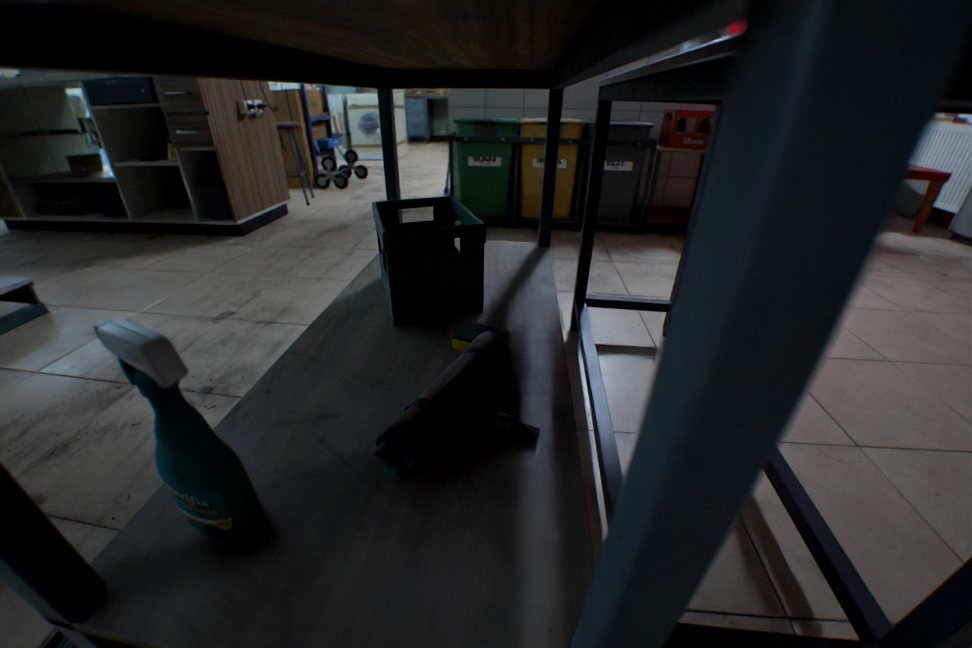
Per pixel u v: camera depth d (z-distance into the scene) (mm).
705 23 171
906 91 85
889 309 1557
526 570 405
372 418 606
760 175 101
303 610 366
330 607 369
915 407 1029
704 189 133
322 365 725
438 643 345
